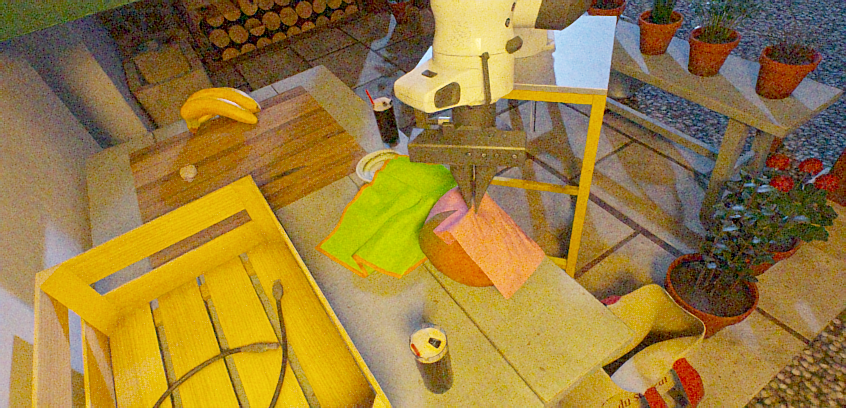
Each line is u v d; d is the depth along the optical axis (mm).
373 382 396
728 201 1070
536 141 2034
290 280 657
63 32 1811
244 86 2826
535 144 2019
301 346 575
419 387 530
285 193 820
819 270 1389
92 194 903
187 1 2998
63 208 830
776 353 1225
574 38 1086
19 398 479
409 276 650
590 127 986
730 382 1186
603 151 1924
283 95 1094
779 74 1239
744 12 1256
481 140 446
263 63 3039
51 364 476
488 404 506
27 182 754
